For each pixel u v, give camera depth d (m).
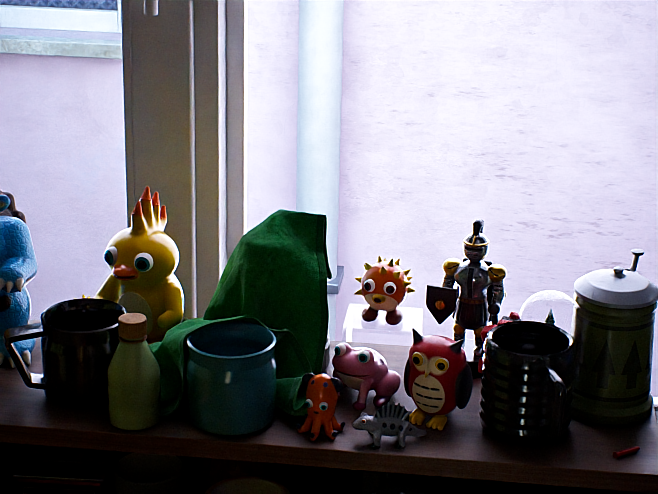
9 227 1.540
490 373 1.411
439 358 1.427
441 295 1.532
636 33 3.292
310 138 3.345
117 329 1.453
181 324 1.475
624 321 1.426
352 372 1.472
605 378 1.446
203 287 1.831
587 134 3.386
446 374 1.431
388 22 3.349
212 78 1.735
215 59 1.726
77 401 1.458
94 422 1.442
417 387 1.445
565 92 3.358
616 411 1.454
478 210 3.481
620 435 1.442
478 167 3.444
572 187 3.435
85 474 1.646
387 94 3.408
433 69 3.375
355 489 1.630
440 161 3.450
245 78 1.787
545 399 1.395
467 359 1.554
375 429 1.407
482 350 1.509
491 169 3.442
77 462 1.673
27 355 1.558
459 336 1.566
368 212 3.515
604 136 3.383
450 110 3.404
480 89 3.379
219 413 1.408
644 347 1.444
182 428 1.435
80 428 1.430
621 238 3.464
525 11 3.304
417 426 1.449
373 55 3.380
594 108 3.363
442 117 3.412
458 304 1.551
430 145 3.439
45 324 1.448
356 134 3.451
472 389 1.528
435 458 1.392
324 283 1.495
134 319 1.405
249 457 1.415
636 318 1.427
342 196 3.509
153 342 1.571
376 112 3.426
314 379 1.412
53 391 1.465
